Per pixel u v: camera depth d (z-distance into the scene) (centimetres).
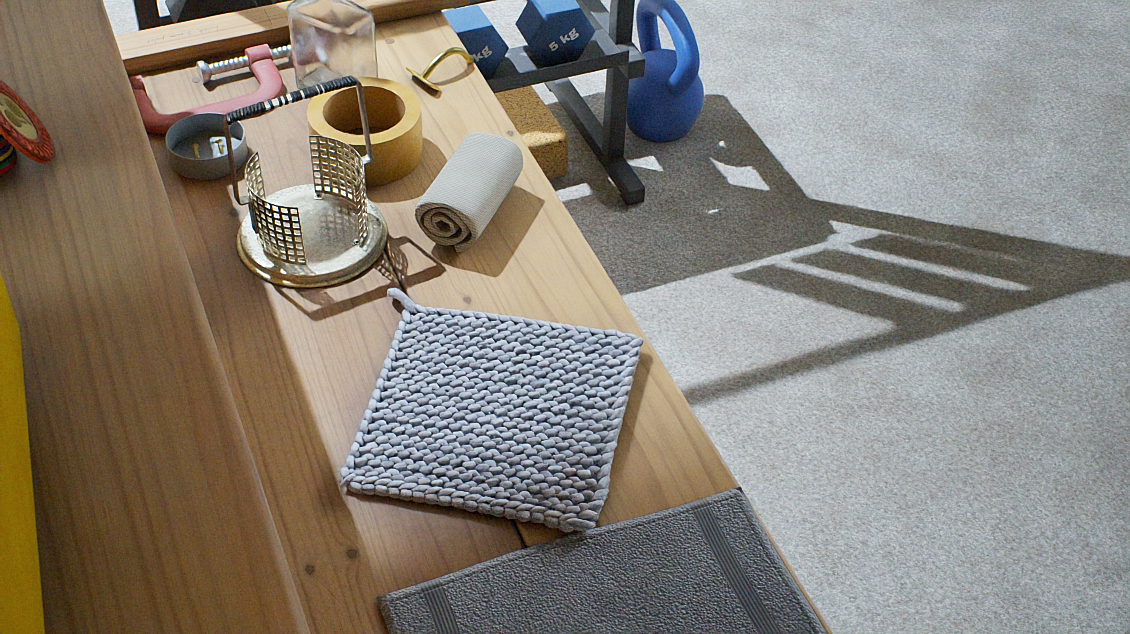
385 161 128.6
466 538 102.1
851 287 189.5
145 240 56.1
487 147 125.8
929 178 206.6
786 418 172.6
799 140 212.3
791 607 98.0
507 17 234.2
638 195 199.4
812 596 154.2
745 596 98.6
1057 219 200.7
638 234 196.2
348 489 105.0
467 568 99.9
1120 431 172.4
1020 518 162.5
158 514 46.5
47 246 55.7
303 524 102.6
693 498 105.2
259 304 118.7
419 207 121.2
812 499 163.7
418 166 132.4
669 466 107.3
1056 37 233.9
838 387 176.5
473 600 97.7
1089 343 183.1
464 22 177.7
